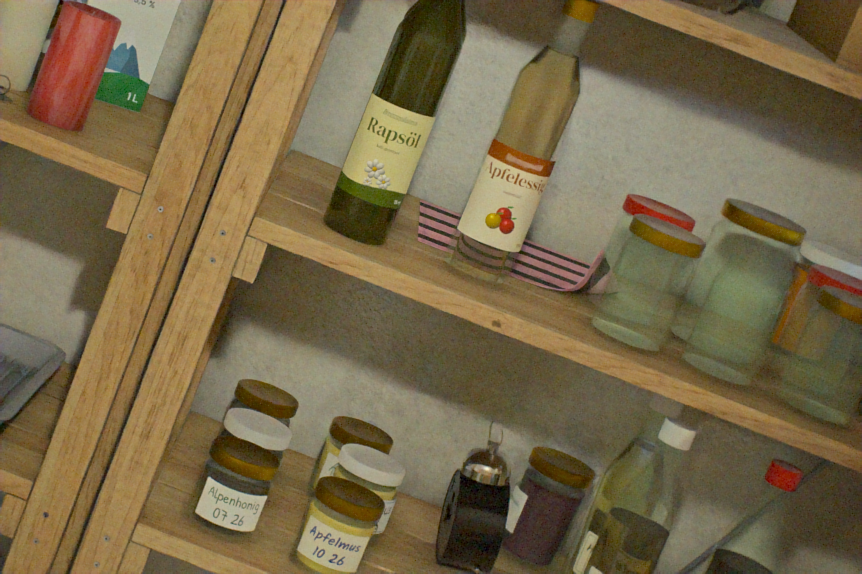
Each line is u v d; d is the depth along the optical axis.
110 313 2.191
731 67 2.507
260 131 2.148
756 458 2.586
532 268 2.402
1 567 2.676
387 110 2.192
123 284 2.185
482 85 2.531
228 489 2.249
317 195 2.361
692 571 2.613
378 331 2.593
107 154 2.184
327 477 2.293
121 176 2.166
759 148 2.523
